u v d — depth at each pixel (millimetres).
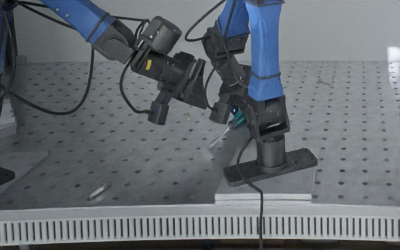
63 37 2011
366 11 1937
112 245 2378
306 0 1942
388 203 1068
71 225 1066
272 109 1152
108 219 1065
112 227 1064
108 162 1263
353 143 1318
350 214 1039
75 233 1072
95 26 1172
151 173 1205
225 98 1371
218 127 1424
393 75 1804
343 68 1883
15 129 1432
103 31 1177
